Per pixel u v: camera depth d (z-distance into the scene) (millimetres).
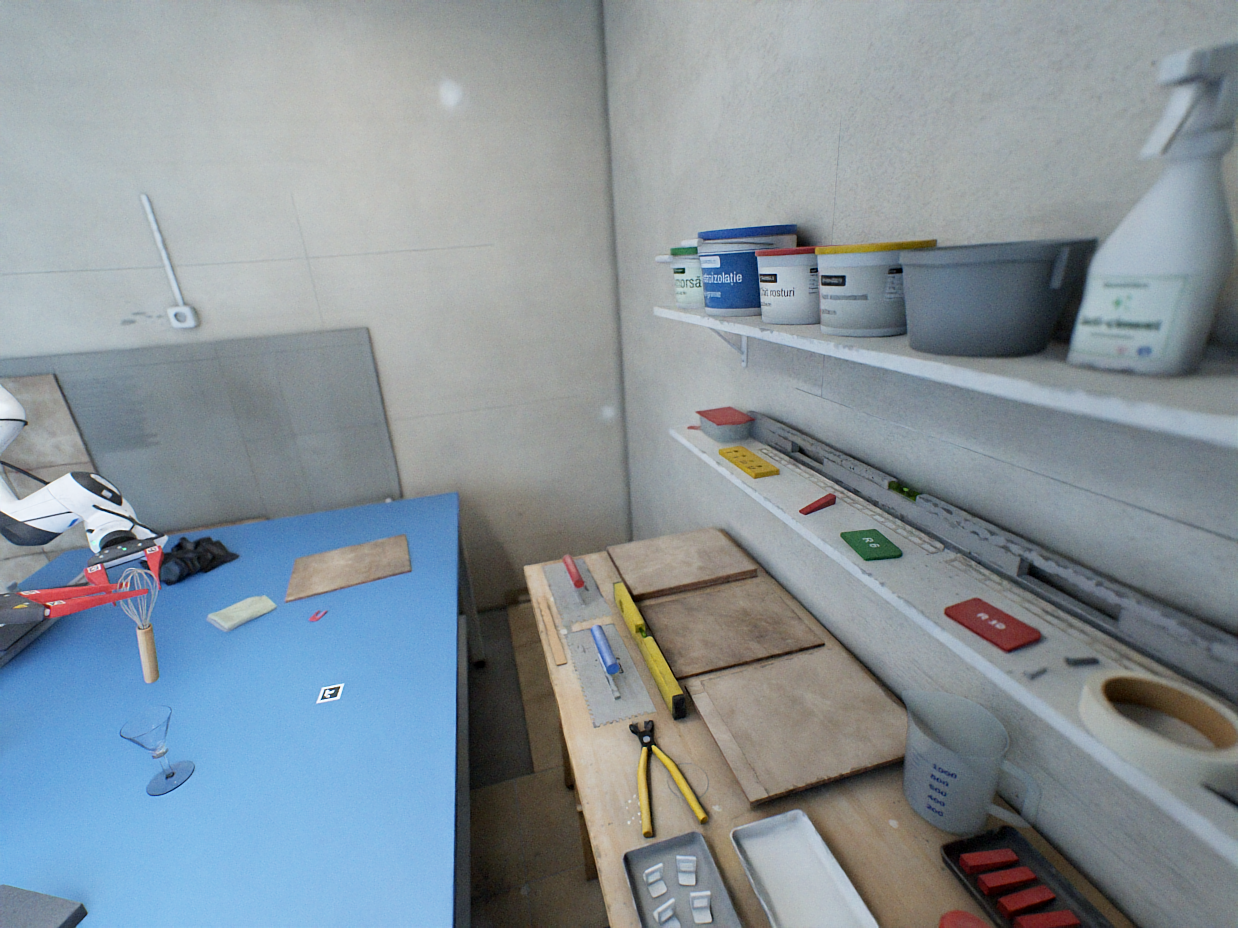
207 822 903
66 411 2015
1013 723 802
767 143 1163
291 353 2140
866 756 875
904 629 985
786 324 916
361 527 1895
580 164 2193
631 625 1224
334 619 1399
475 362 2342
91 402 2033
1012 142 679
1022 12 652
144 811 933
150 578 1669
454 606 1416
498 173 2133
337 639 1321
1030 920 675
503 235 2208
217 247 1990
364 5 1876
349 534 1850
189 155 1890
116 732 1102
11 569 2139
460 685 1919
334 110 1945
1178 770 461
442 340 2281
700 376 1683
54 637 1424
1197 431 383
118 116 1819
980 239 735
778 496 1020
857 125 913
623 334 2410
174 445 2144
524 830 1659
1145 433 592
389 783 941
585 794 877
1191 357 459
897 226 863
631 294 2216
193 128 1870
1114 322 483
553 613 1331
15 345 1946
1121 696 537
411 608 1421
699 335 1644
